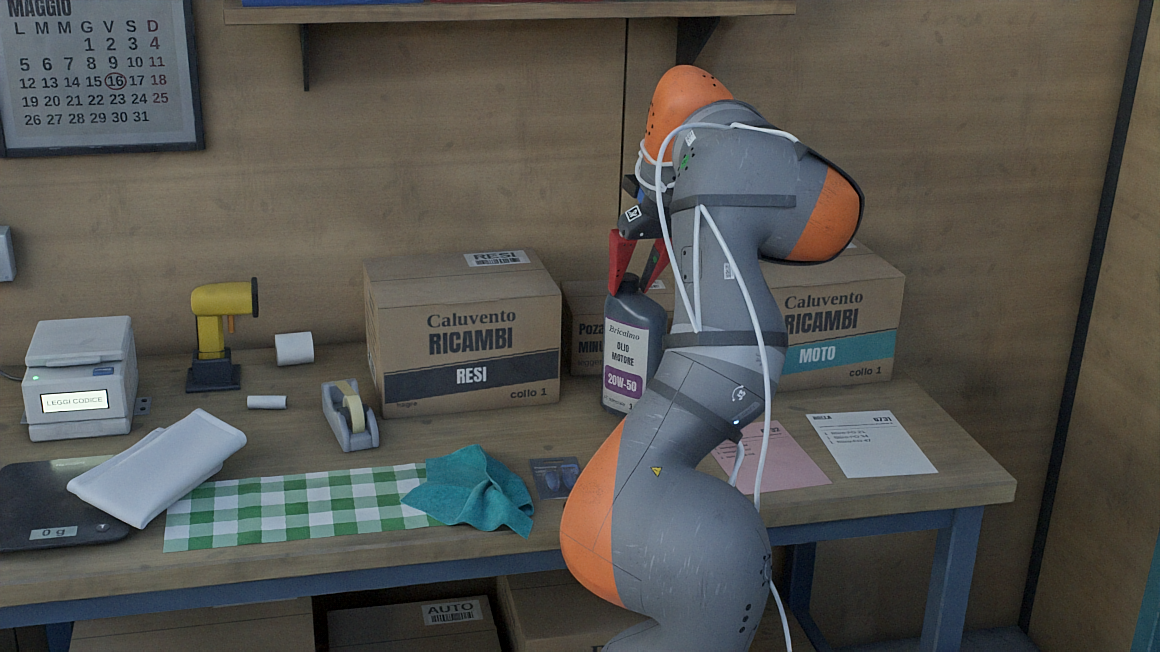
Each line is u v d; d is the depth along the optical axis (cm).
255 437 210.7
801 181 149.9
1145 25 251.8
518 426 216.1
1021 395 285.1
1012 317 276.4
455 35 227.3
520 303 214.9
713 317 147.4
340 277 240.5
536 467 203.7
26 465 197.4
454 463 203.8
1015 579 306.3
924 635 221.4
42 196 223.1
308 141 229.1
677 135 174.8
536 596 236.3
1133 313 261.6
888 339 231.4
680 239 151.2
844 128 250.4
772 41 240.3
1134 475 264.8
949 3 244.8
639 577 142.4
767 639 272.2
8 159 219.4
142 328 236.2
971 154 258.6
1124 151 261.0
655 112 188.8
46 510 186.2
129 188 225.7
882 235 261.6
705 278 148.4
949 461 208.9
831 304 225.3
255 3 196.0
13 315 230.2
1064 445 288.2
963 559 211.8
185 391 224.7
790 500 197.0
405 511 191.4
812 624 278.9
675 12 209.4
